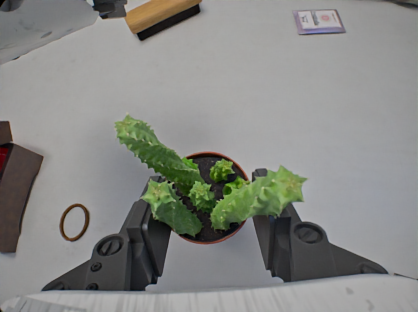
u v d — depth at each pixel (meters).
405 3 0.309
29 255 0.249
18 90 0.346
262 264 0.218
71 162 0.283
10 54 0.082
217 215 0.097
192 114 0.283
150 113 0.292
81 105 0.312
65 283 0.064
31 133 0.309
